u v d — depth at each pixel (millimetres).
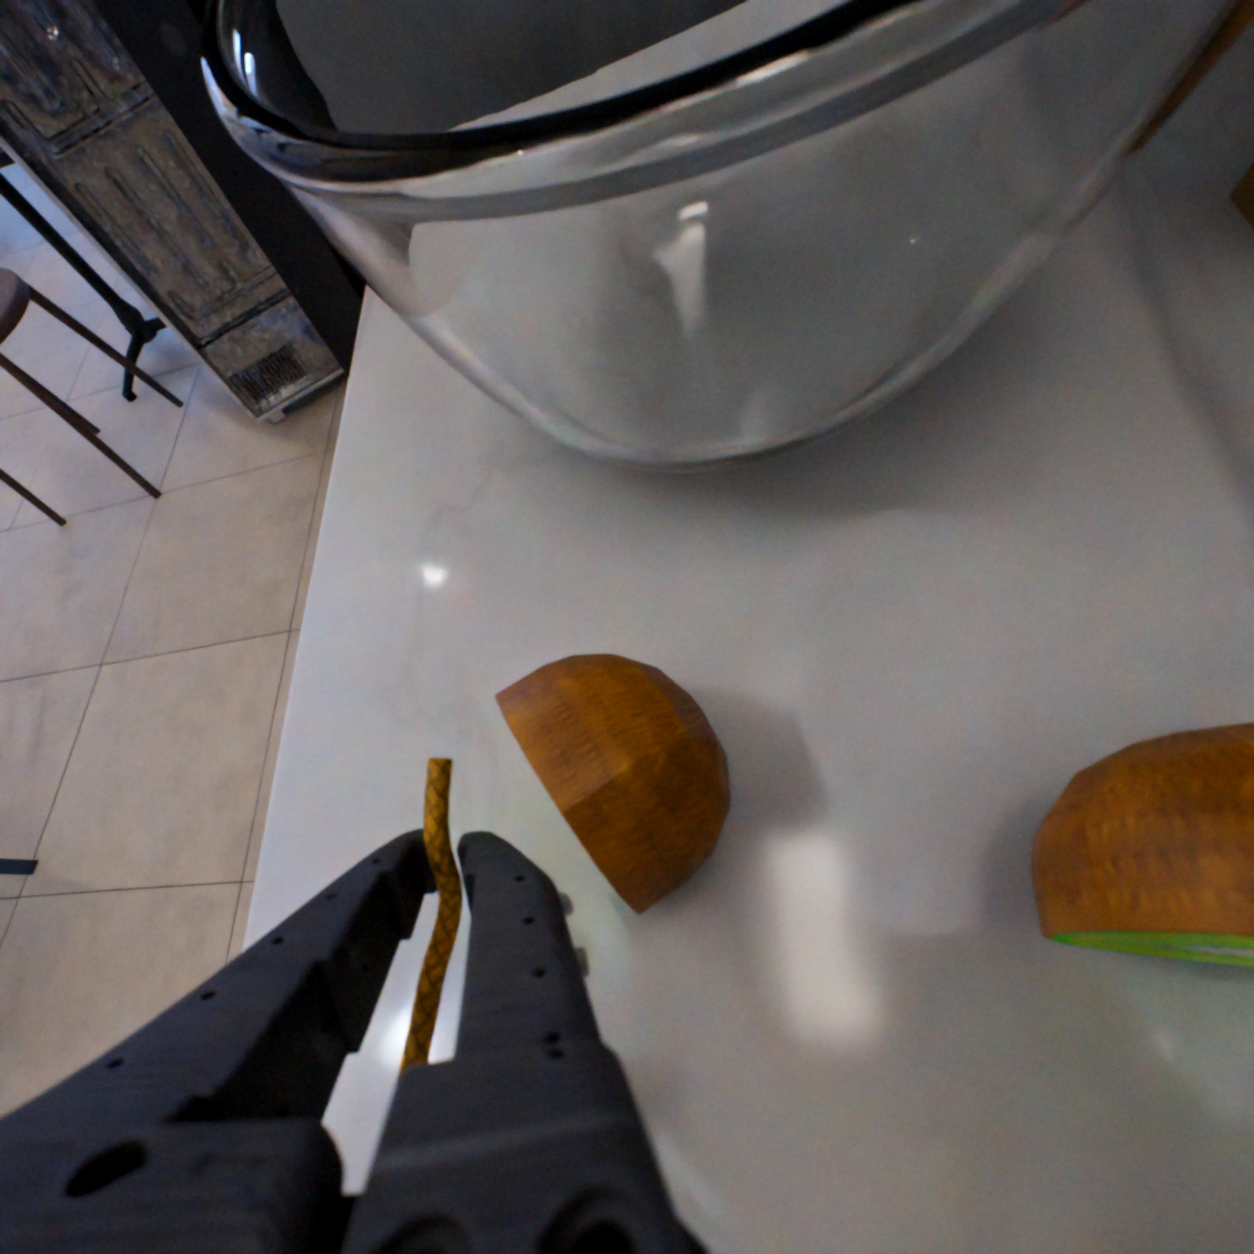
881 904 131
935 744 140
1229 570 138
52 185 1302
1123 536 147
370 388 256
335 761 185
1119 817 91
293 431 1802
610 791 103
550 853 155
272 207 388
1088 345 170
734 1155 121
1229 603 136
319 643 206
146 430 2033
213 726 1425
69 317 1726
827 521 171
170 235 1408
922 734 142
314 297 437
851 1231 112
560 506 200
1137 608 140
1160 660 135
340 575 216
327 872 171
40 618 1779
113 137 1271
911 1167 113
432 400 241
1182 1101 108
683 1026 132
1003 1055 116
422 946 155
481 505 210
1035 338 176
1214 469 148
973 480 164
